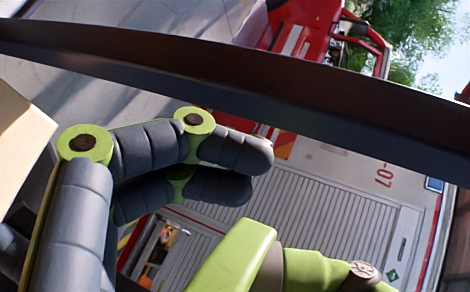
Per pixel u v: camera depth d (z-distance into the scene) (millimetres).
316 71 139
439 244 1670
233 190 104
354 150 145
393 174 1941
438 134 113
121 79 193
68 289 50
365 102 127
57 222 59
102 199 71
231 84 146
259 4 2780
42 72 1058
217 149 97
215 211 2108
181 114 99
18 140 197
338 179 2015
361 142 135
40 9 952
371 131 124
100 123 1451
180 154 94
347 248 1811
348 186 1972
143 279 2033
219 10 2146
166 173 102
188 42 166
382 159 140
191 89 164
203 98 168
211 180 104
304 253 508
